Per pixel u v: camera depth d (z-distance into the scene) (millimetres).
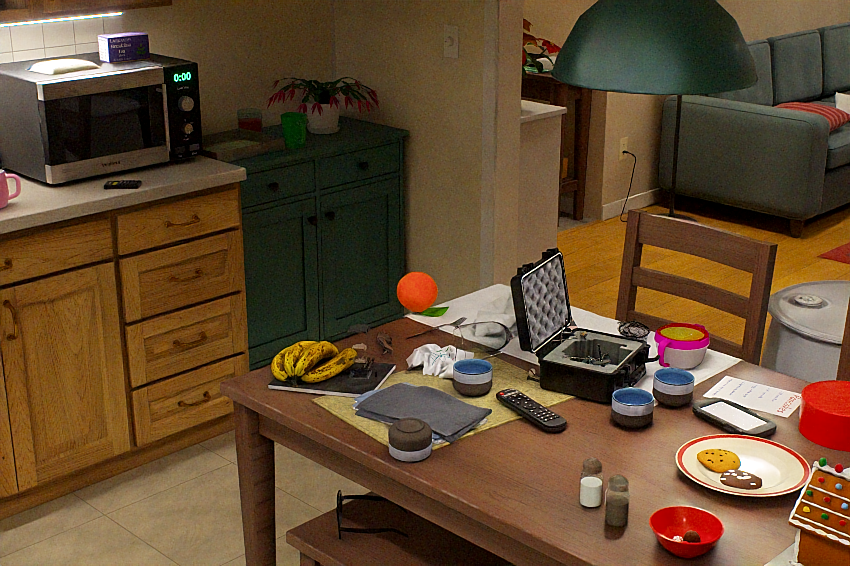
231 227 3756
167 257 3611
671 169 6498
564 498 2147
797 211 6040
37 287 3328
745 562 1954
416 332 2889
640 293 5358
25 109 3475
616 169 6411
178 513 3566
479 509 2115
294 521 3525
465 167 4367
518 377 2633
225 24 4325
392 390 2528
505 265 4426
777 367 3070
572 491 2170
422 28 4357
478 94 4240
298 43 4579
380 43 4528
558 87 6033
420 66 4408
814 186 5996
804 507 1907
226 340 3849
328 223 4330
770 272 2906
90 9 3601
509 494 2160
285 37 4528
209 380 3836
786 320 3019
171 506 3604
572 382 2527
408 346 2807
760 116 6069
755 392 2569
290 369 2566
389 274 4614
